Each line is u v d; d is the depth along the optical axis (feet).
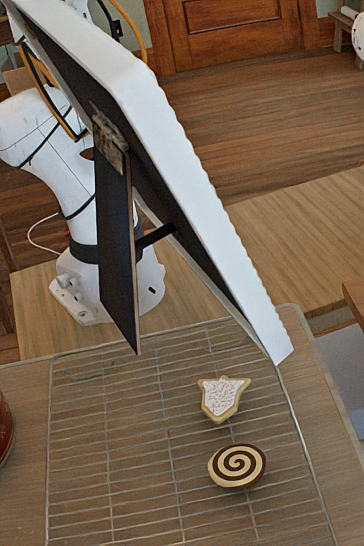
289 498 1.893
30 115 2.886
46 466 2.079
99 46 0.851
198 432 2.101
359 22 3.308
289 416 2.170
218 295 1.557
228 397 2.170
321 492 1.818
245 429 2.159
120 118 1.030
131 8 12.742
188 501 1.952
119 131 1.138
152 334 2.559
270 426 2.065
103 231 1.419
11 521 1.982
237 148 9.883
